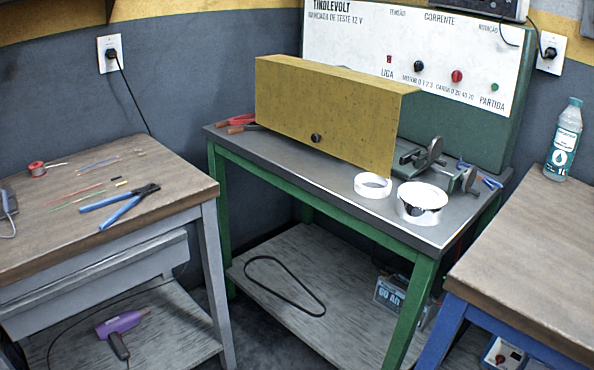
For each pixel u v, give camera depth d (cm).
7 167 93.3
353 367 117.2
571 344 44.5
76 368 105.6
